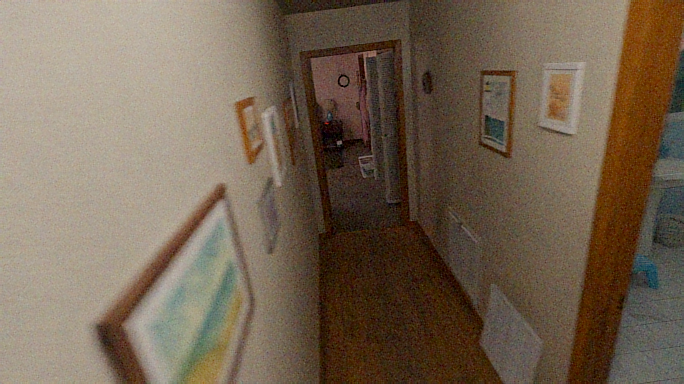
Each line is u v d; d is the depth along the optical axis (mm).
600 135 1169
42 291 271
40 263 272
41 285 271
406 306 2763
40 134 289
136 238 405
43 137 291
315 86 8317
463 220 2544
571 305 1439
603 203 1182
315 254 3114
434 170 3092
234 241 731
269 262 1121
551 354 1634
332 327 2640
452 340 2381
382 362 2278
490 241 2134
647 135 1059
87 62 360
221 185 687
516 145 1696
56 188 298
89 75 360
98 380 317
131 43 452
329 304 2901
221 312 606
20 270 255
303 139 3555
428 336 2441
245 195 930
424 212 3639
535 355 1723
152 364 380
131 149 419
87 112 350
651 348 2134
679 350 2098
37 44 298
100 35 388
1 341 234
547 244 1550
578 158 1286
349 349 2415
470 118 2187
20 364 245
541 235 1587
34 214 273
